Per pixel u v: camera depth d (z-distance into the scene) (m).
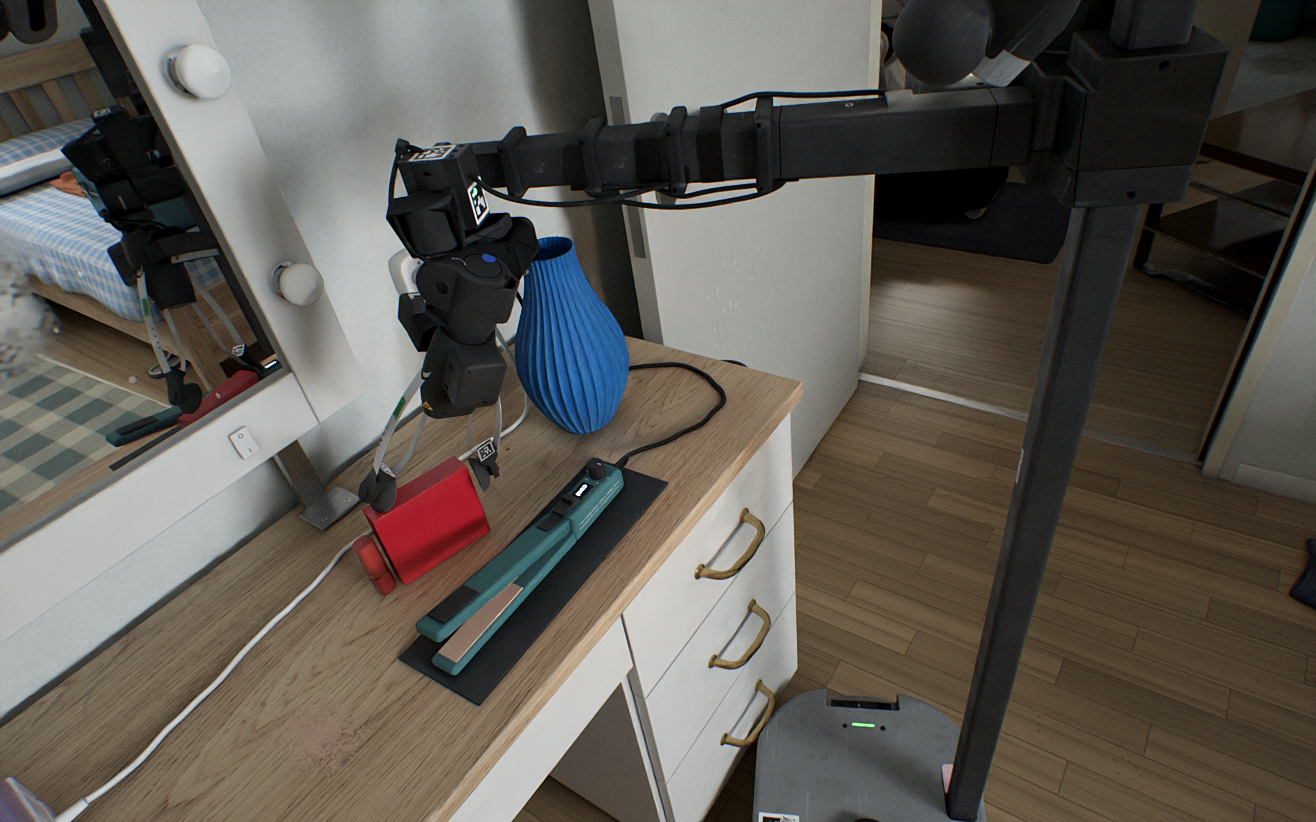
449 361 0.665
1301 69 3.732
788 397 1.015
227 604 0.854
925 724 1.260
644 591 0.861
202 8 0.755
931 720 1.264
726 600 1.063
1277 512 1.701
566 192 1.248
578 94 1.208
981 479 1.895
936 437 2.034
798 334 1.743
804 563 1.763
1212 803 1.261
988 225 2.898
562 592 0.803
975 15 0.383
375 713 0.721
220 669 0.785
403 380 1.083
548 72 1.145
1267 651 1.453
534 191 1.189
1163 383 2.084
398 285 1.022
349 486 0.988
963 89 0.597
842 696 1.372
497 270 0.634
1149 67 0.477
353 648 0.784
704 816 1.239
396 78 0.946
